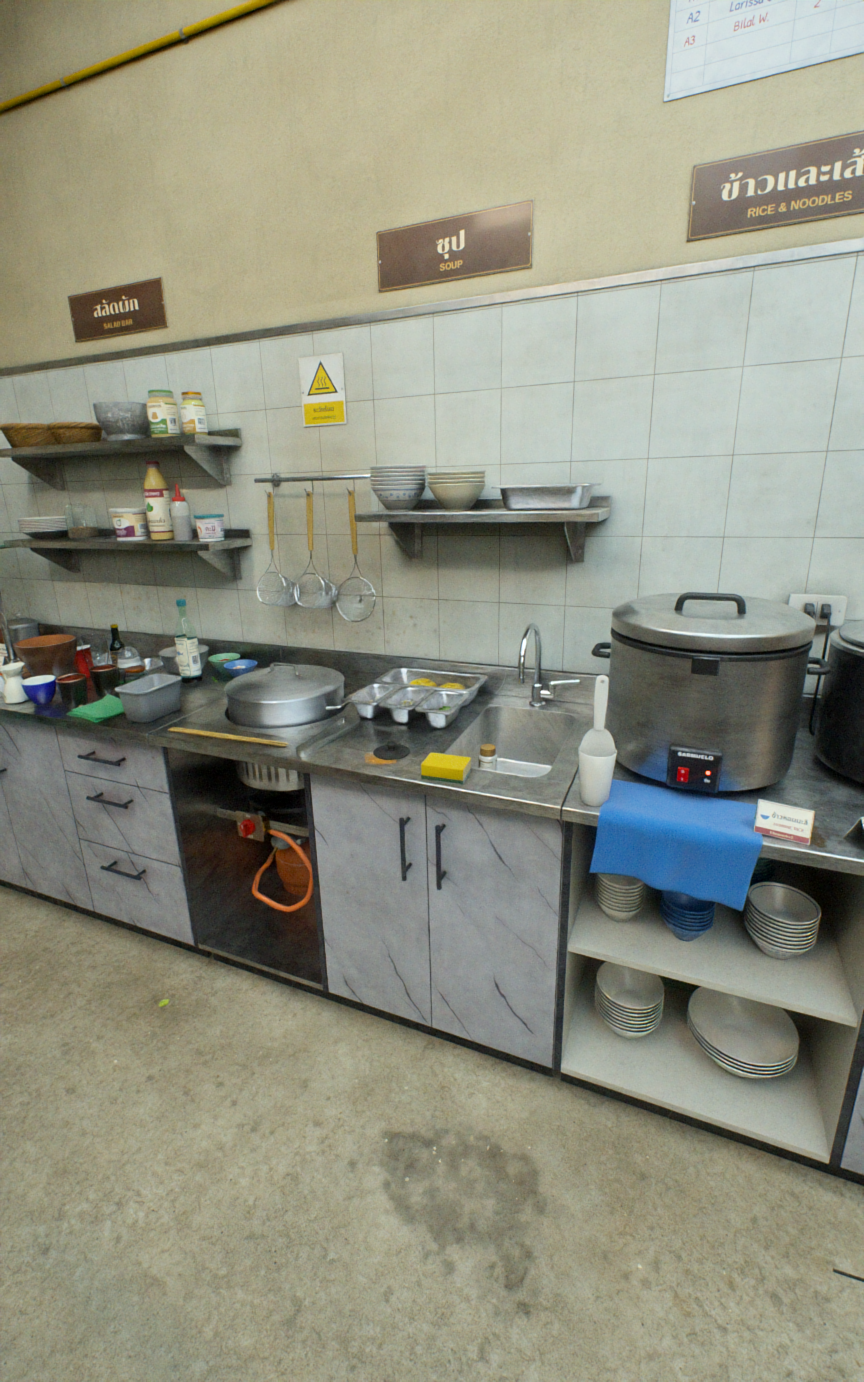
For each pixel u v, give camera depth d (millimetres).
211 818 1973
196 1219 1328
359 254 1776
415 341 1773
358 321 1819
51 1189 1393
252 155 1820
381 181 1698
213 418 2116
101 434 2269
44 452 2176
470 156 1595
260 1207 1347
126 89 1920
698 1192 1351
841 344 1397
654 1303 1172
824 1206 1318
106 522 2449
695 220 1443
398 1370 1093
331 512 2035
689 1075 1488
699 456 1569
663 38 1379
